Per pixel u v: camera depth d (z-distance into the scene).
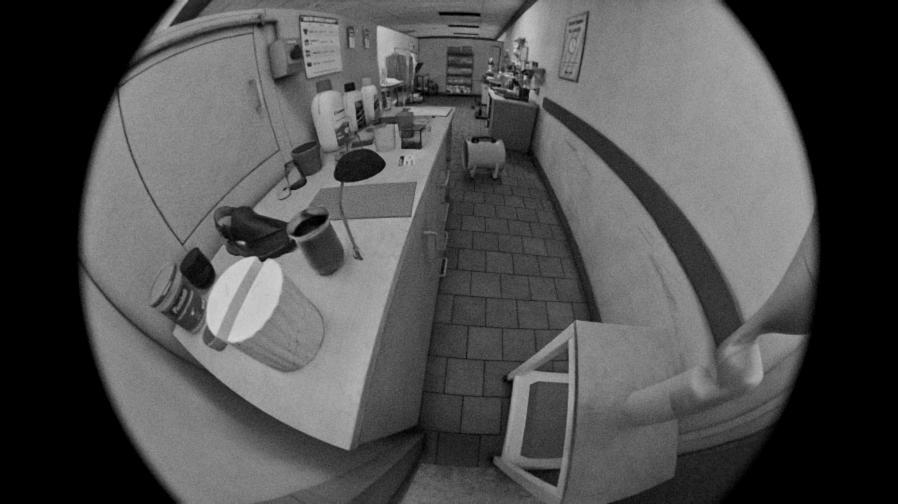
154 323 0.159
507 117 2.651
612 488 0.182
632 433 0.262
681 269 0.570
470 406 0.924
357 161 0.577
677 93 0.440
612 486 0.185
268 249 0.367
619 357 0.396
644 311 0.771
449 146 1.527
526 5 2.255
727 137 0.256
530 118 2.605
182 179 0.241
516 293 1.386
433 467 0.704
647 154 0.760
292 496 0.071
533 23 2.149
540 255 1.615
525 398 0.770
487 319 1.262
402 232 0.445
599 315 1.151
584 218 1.473
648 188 0.767
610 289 1.087
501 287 1.417
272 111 0.493
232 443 0.100
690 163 0.487
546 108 2.153
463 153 2.383
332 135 0.707
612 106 0.982
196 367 0.263
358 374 0.256
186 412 0.077
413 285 0.555
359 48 0.854
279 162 0.602
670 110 0.523
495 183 2.311
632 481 0.175
